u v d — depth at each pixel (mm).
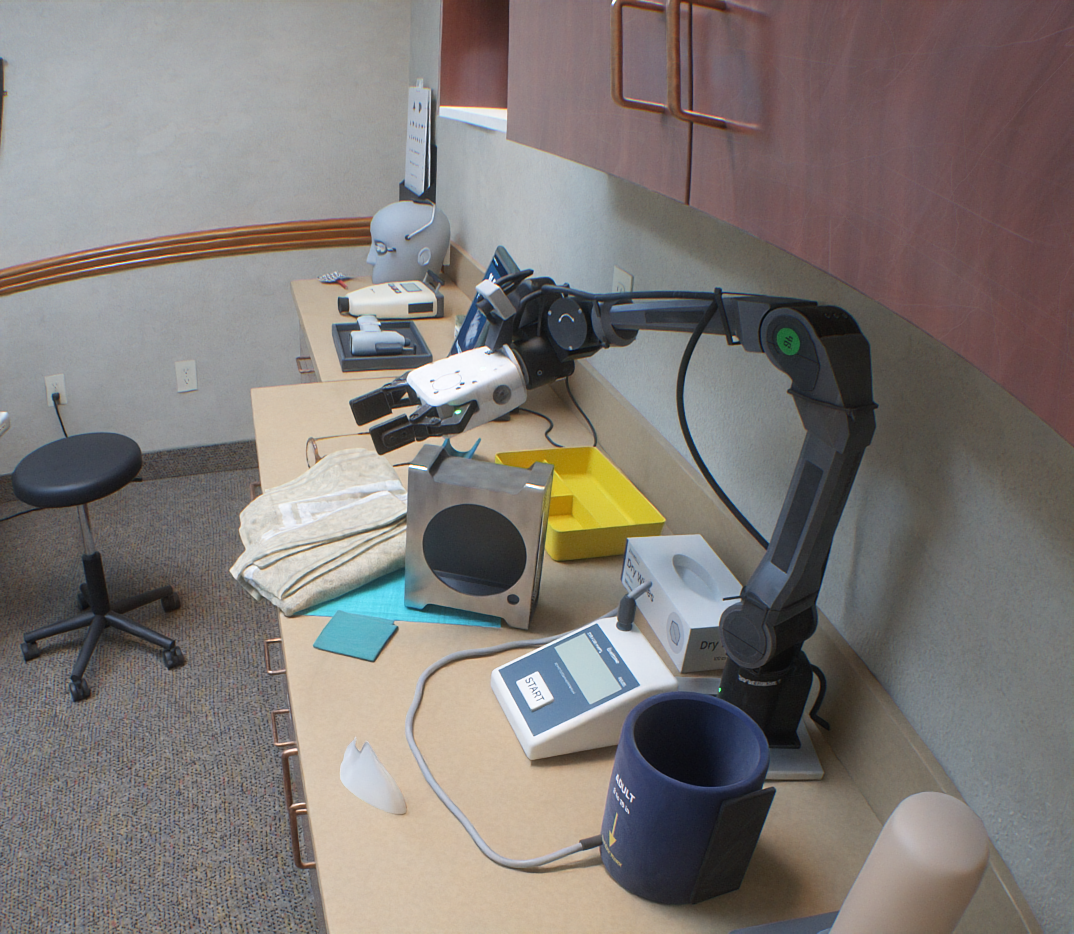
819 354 650
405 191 2490
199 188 2568
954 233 265
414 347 1703
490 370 920
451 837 840
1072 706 580
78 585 2710
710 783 823
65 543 2900
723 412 1094
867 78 270
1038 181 210
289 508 1231
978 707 711
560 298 869
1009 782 674
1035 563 605
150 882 1883
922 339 683
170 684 2362
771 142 372
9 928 1772
